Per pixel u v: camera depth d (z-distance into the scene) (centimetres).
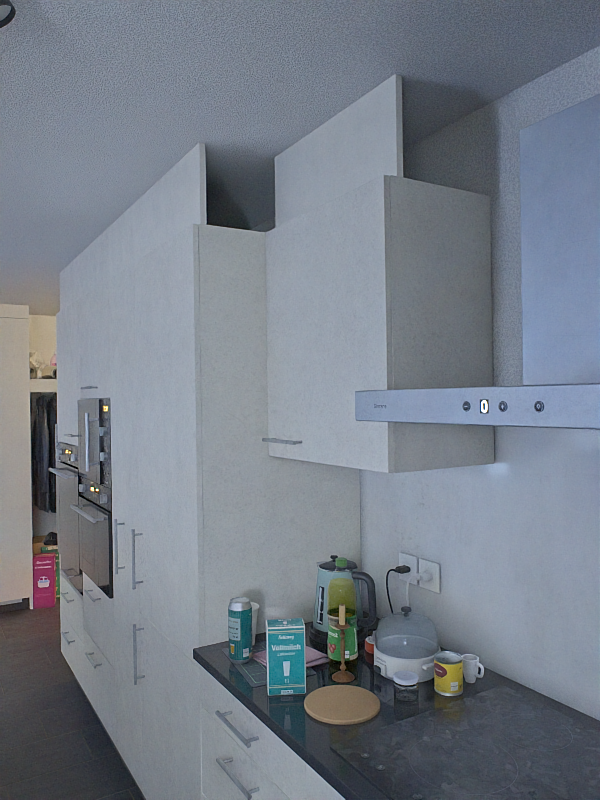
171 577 208.5
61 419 366.4
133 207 247.6
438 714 145.3
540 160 121.7
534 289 123.3
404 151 197.2
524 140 124.8
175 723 207.1
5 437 492.1
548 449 152.8
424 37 136.5
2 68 146.4
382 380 150.6
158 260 215.5
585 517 144.5
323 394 172.7
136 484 240.9
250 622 176.2
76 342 328.9
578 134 114.7
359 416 136.6
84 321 312.4
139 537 238.5
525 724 140.3
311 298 177.3
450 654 160.6
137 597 241.8
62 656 408.0
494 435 167.1
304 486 207.4
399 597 201.2
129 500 249.3
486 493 169.7
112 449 270.3
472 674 161.0
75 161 203.8
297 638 156.9
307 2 123.8
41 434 511.1
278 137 187.5
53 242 306.6
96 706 301.6
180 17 128.0
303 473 207.2
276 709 149.6
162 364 213.4
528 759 126.8
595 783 118.6
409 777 121.4
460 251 161.6
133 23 129.8
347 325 162.6
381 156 156.0
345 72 150.7
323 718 143.3
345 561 172.3
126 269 248.5
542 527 154.6
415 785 118.9
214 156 201.4
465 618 176.9
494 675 166.0
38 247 316.0
